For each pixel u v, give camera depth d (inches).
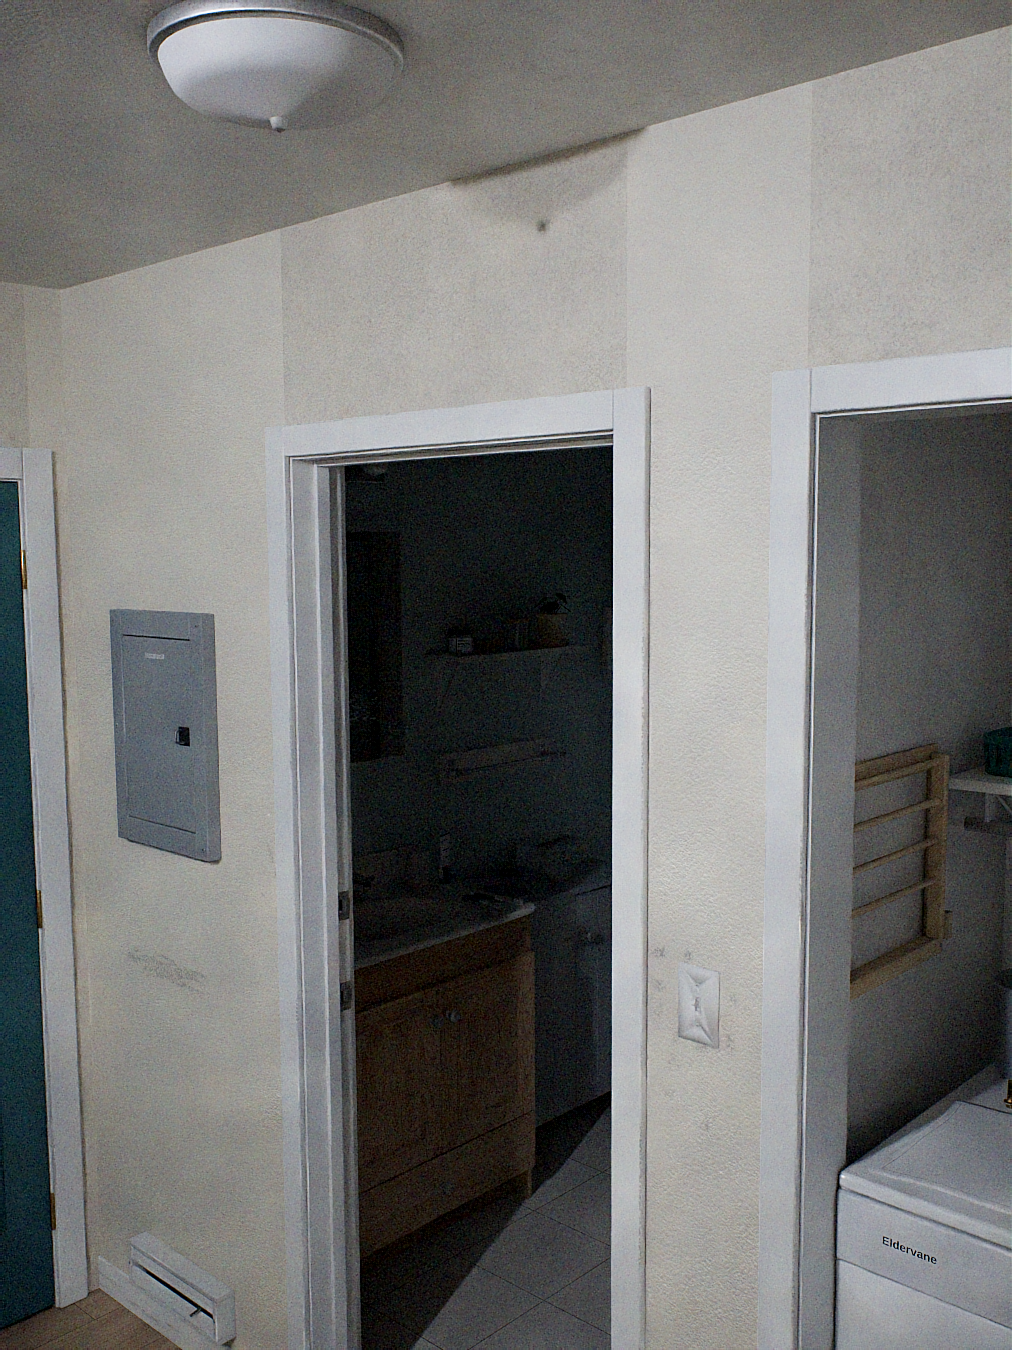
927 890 85.20
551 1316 122.55
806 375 66.54
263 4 54.80
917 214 62.50
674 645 74.36
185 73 57.91
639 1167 78.56
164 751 109.77
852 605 70.89
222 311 101.22
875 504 77.71
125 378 111.50
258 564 100.73
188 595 107.65
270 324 97.26
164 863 113.61
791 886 69.64
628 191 73.96
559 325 78.22
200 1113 112.94
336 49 56.81
